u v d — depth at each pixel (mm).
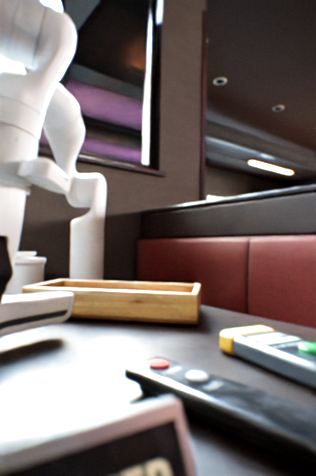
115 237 1680
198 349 402
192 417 239
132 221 1740
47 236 1475
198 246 1348
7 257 322
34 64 374
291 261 1008
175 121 1913
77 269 885
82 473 121
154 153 1880
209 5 2838
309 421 194
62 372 321
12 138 341
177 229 1510
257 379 312
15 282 817
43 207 1464
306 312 966
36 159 326
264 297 1084
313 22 3026
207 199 8271
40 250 1457
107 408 250
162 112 1857
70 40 368
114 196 1676
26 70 643
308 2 2784
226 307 1214
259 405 213
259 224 1148
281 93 4399
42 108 371
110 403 259
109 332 476
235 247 1191
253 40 3300
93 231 889
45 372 320
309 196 1003
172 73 1899
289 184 10035
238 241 1186
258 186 9487
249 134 5618
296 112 4992
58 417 236
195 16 2005
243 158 7537
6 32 342
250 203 1181
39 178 337
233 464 187
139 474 131
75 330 485
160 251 1554
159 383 251
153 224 1664
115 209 1680
